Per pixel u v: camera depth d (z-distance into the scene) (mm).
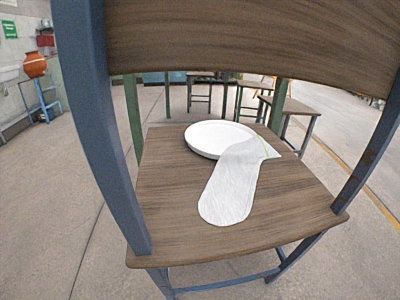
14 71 1108
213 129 526
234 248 225
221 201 294
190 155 417
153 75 3090
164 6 87
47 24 1549
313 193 315
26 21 1288
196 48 107
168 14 90
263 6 93
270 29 104
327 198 301
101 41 84
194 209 283
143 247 196
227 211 276
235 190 317
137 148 724
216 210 277
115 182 130
